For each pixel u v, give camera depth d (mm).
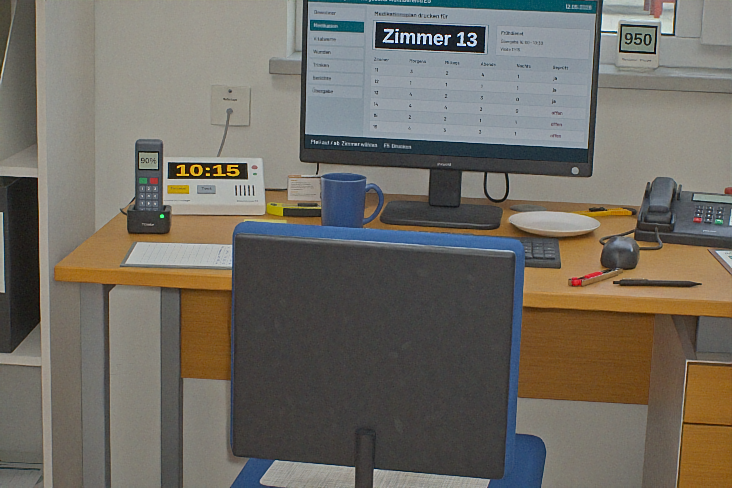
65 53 2937
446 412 2126
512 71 2852
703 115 3067
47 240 2890
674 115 3073
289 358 2146
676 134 3081
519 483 2374
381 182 3159
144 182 2716
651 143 3089
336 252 2102
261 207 2896
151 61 3149
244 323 2146
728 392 2490
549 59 2838
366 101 2899
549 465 3258
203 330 3165
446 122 2888
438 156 2905
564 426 3236
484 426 2121
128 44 3146
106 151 3199
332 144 2925
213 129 3168
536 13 2823
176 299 3144
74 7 2981
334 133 2920
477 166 2900
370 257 2096
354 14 2866
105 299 2548
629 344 3087
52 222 2910
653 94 3068
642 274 2549
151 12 3127
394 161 2918
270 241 2114
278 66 3091
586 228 2836
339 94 2903
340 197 2745
